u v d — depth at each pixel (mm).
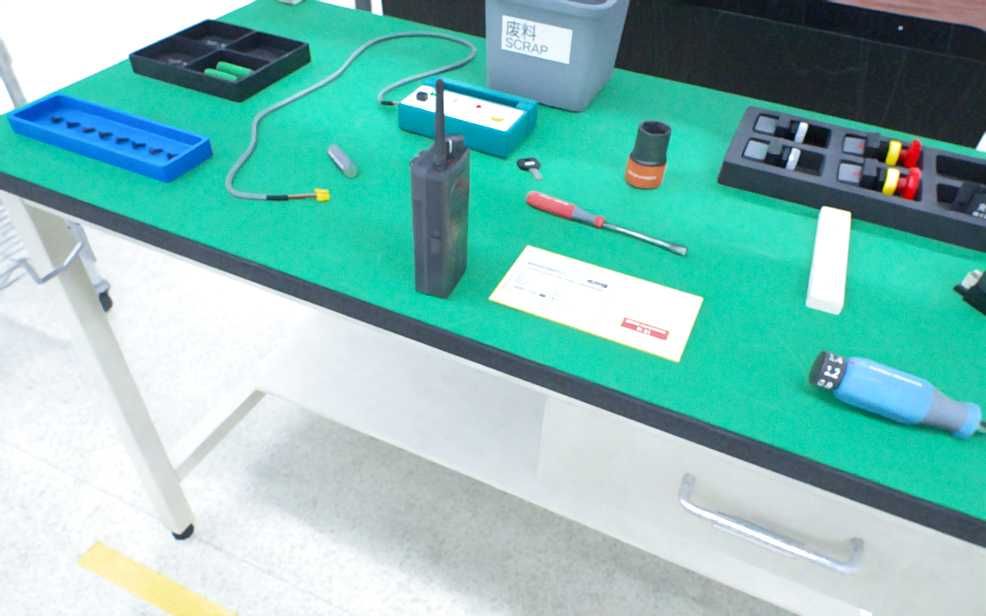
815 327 611
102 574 1253
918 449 517
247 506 1368
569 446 664
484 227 697
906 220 718
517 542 1339
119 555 1281
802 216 738
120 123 796
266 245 657
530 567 1303
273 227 678
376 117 853
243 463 1440
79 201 697
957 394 560
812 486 559
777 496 589
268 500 1380
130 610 1209
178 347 1670
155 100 853
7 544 1286
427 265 593
